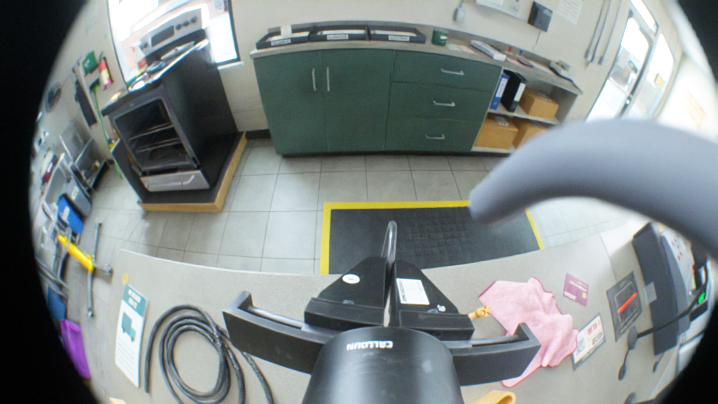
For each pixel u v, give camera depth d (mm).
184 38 887
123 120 777
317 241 1344
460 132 1610
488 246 1391
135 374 119
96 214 1084
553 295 317
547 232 1478
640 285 296
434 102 1372
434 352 64
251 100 1558
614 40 990
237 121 1683
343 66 1158
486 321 297
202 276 297
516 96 1403
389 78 1246
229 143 1550
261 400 196
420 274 149
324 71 1167
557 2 930
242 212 1410
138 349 160
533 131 1683
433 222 1480
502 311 290
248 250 1253
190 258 1144
